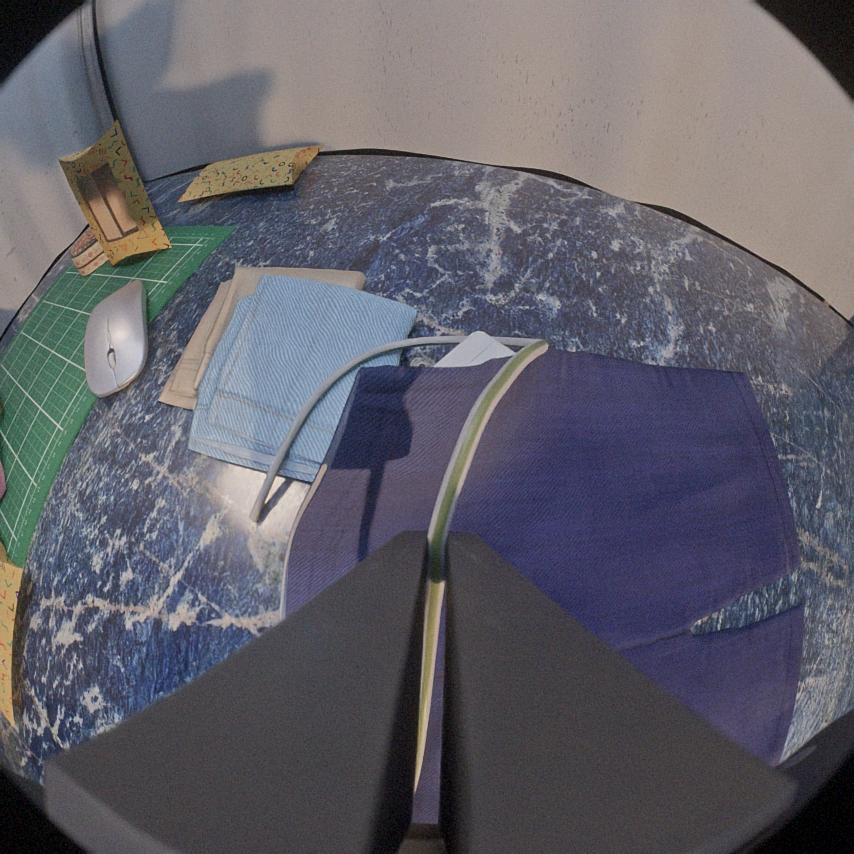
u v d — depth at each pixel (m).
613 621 0.146
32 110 0.135
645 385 0.202
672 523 0.165
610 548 0.162
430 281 0.250
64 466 0.189
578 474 0.181
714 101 0.183
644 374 0.206
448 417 0.128
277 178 0.320
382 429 0.115
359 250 0.270
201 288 0.261
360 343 0.205
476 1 0.178
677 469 0.179
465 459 0.090
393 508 0.148
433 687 0.137
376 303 0.213
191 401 0.207
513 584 0.055
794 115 0.121
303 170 0.354
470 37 0.219
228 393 0.193
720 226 0.302
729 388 0.203
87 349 0.210
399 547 0.080
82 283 0.293
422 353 0.220
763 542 0.152
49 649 0.126
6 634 0.107
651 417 0.194
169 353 0.230
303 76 0.288
